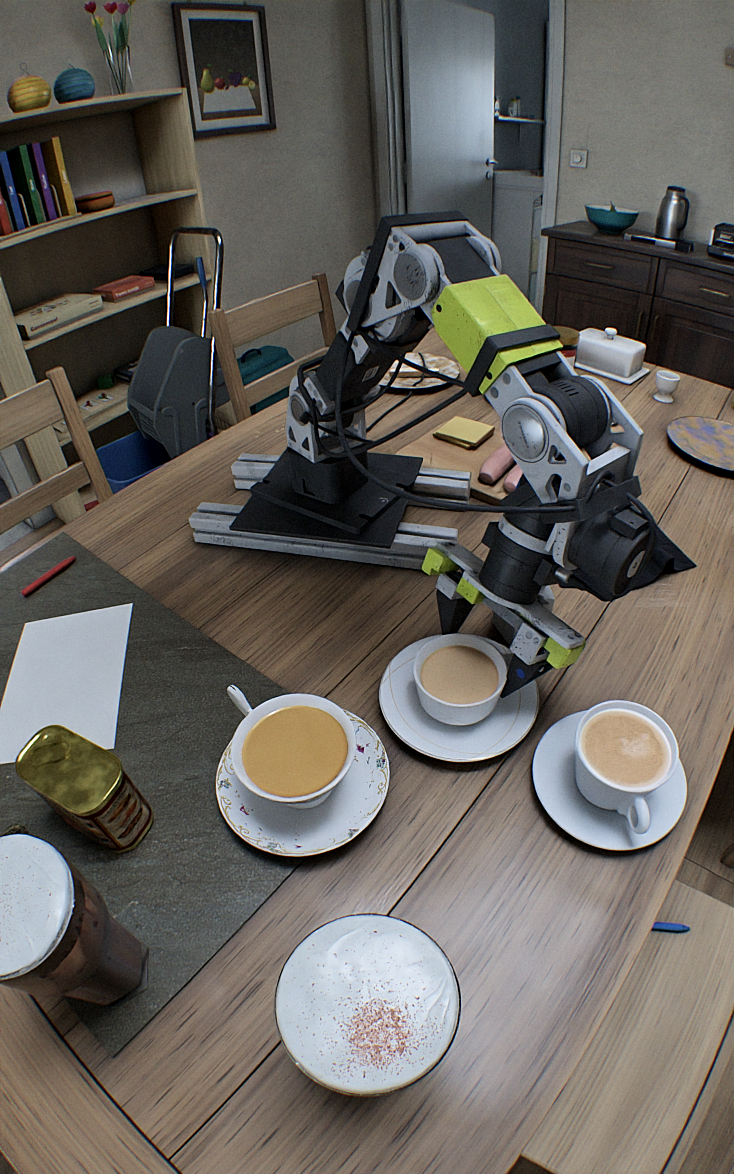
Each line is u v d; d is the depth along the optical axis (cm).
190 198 174.0
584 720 46.0
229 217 220.6
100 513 83.4
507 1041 34.1
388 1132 30.1
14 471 197.4
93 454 110.5
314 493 71.5
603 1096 49.8
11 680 59.5
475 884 42.8
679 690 54.8
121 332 207.0
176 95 147.2
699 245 191.8
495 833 45.8
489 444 88.1
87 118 151.5
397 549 68.3
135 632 64.2
